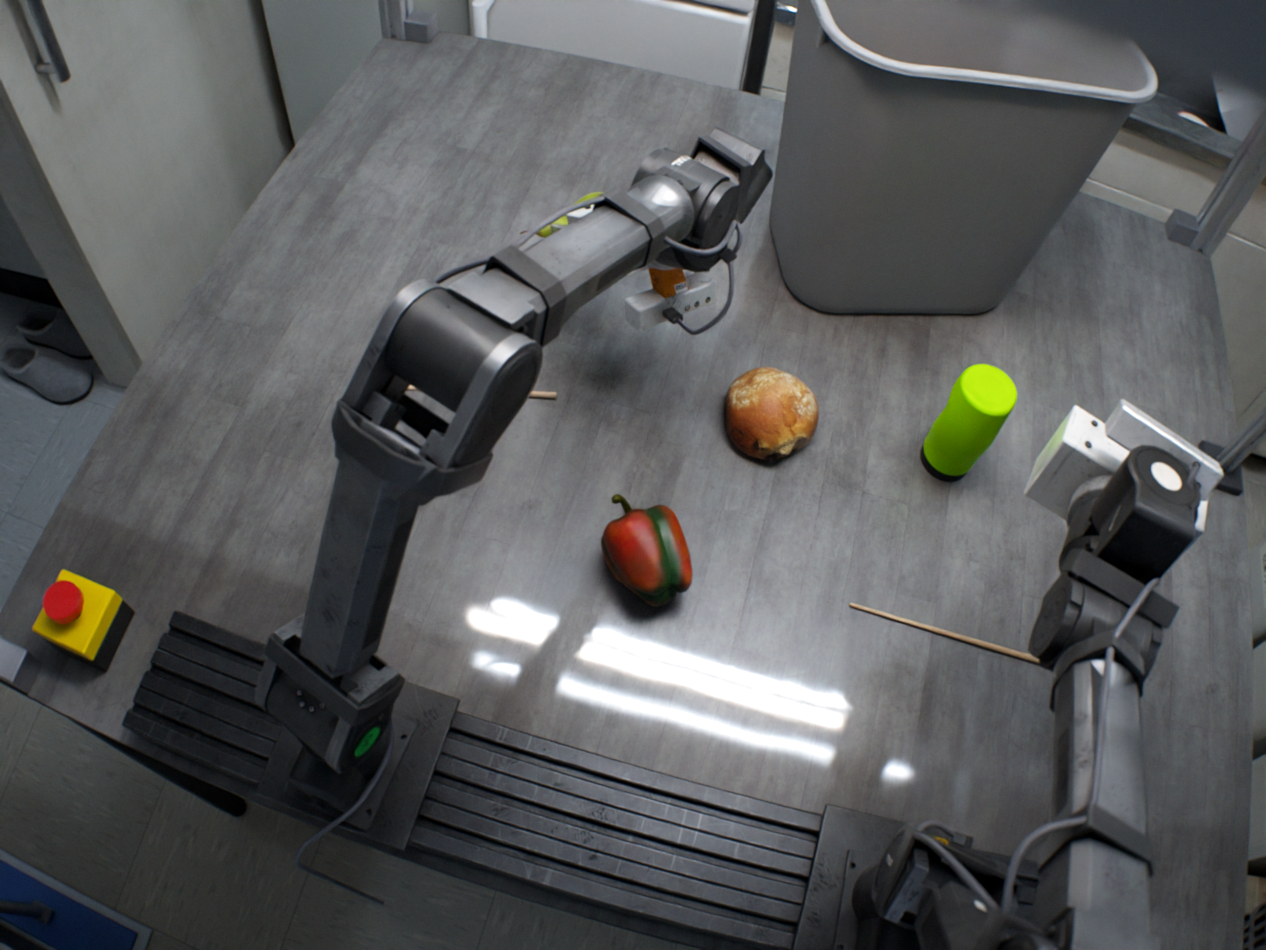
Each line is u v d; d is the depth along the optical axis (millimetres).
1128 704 471
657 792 764
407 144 1201
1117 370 1078
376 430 521
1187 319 1137
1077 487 644
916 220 934
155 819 1468
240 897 1416
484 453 551
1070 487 648
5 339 1979
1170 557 522
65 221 1417
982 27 962
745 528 935
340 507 541
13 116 1209
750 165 751
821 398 1023
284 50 1780
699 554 918
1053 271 1157
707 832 743
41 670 805
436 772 761
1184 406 1057
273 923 1399
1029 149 841
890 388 1037
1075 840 386
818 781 807
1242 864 765
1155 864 768
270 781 732
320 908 1421
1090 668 490
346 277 1074
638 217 645
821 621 888
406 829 722
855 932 692
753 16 1431
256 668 795
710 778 805
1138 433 583
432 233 1117
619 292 1083
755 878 723
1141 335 1113
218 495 918
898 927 631
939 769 816
